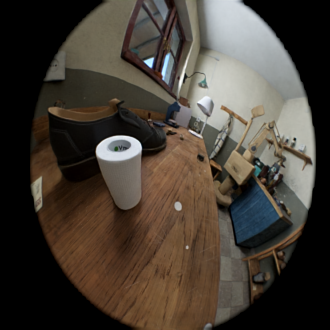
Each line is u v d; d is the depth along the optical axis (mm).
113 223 56
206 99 531
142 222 72
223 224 813
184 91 1137
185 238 71
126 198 62
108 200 72
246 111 904
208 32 466
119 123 101
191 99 1321
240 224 636
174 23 296
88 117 80
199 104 599
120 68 221
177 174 165
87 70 104
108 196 75
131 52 262
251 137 994
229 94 961
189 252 58
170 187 130
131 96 367
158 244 59
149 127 180
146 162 160
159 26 253
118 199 59
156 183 126
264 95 591
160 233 69
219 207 1063
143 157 170
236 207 857
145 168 145
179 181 149
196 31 470
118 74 231
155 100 596
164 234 69
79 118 65
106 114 109
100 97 209
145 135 163
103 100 229
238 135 1127
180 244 64
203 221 94
